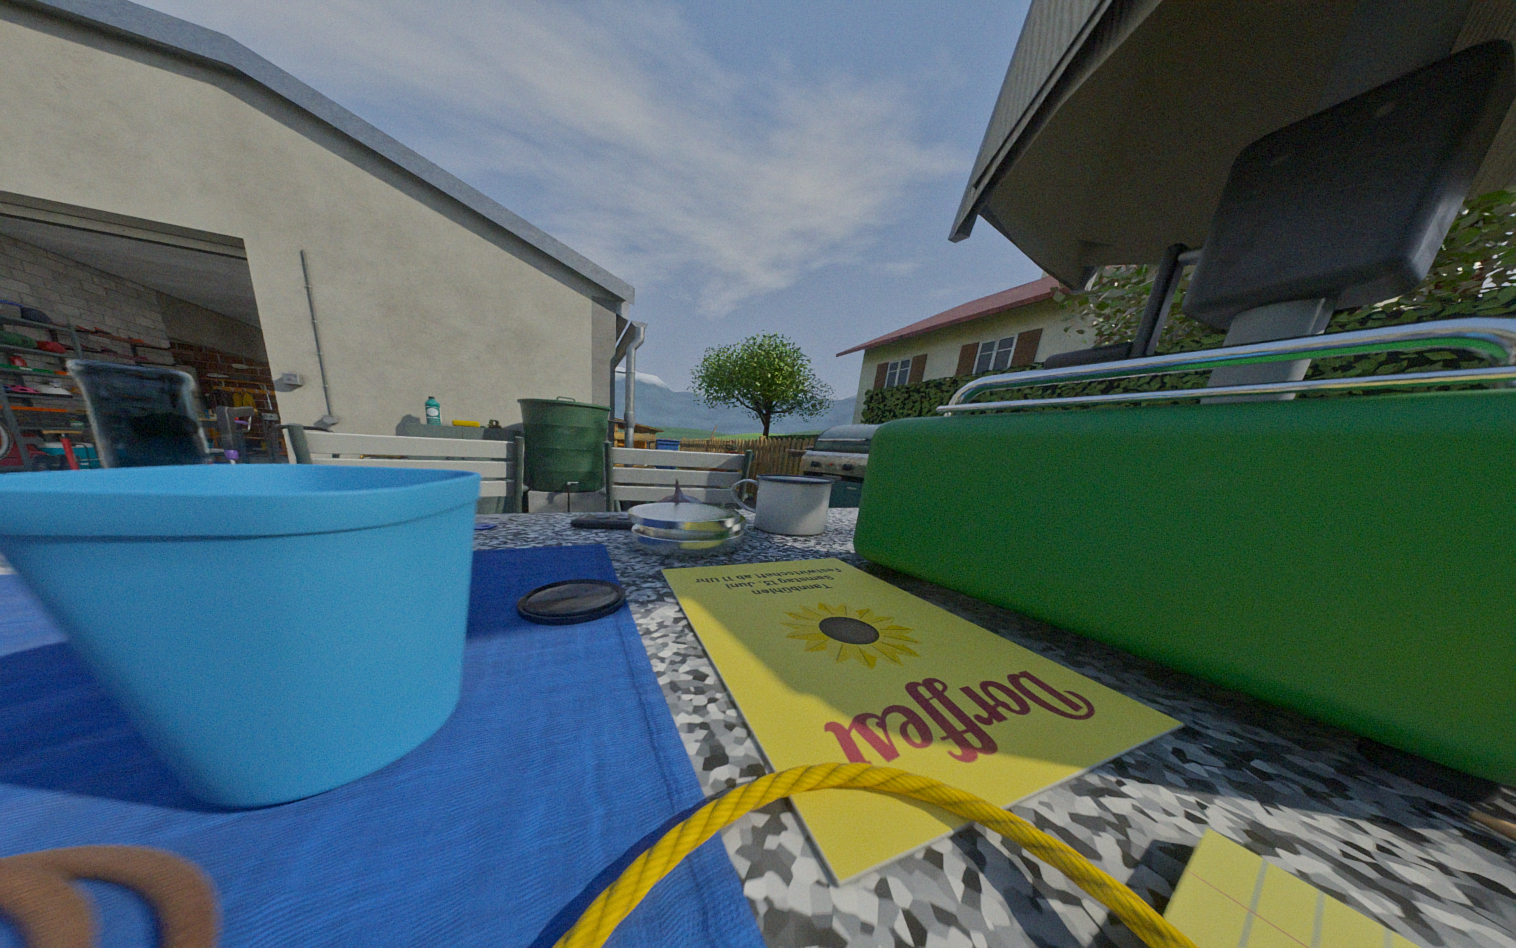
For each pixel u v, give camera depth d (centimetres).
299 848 7.9
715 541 30.3
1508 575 9.7
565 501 262.2
